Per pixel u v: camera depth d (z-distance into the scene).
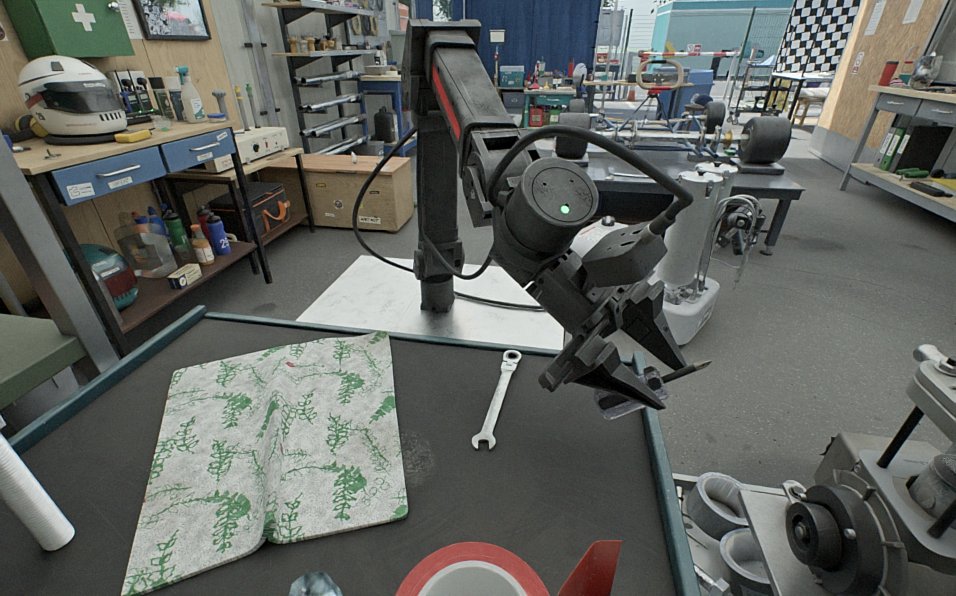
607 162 3.080
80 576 0.326
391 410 0.466
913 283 2.463
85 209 2.002
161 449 0.423
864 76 4.433
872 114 3.688
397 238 3.076
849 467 0.453
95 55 1.840
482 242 3.006
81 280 1.511
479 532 0.354
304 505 0.370
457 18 8.599
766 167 2.751
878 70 4.206
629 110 8.904
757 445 1.478
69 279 0.539
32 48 1.712
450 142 0.619
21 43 1.713
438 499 0.380
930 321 2.128
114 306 1.665
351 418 0.456
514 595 0.250
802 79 5.837
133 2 2.131
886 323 2.114
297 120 3.717
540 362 0.543
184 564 0.329
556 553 0.339
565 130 0.285
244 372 0.522
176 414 0.463
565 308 0.379
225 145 2.049
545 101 6.048
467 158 0.445
